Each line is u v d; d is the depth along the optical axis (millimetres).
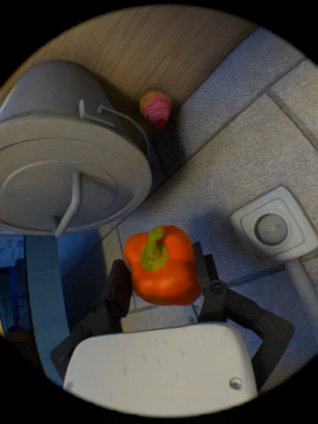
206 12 227
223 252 303
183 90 355
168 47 271
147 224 451
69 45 220
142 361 80
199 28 252
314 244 178
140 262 161
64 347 110
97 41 230
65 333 345
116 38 236
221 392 61
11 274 1631
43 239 414
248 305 100
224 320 114
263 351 81
